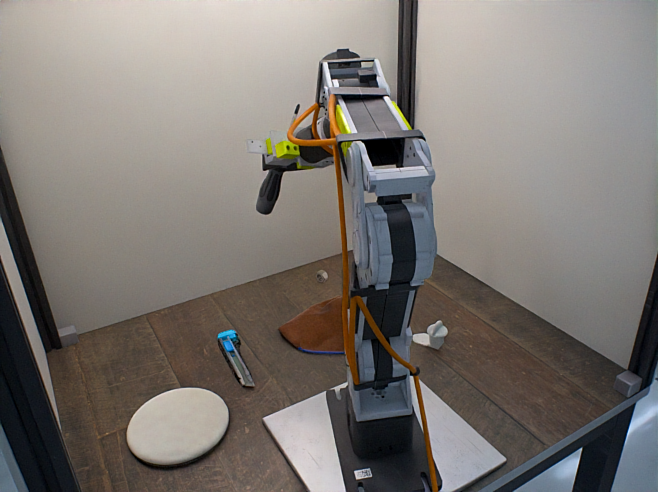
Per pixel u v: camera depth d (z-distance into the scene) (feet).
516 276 3.690
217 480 2.542
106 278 3.531
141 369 3.253
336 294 3.912
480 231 3.883
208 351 3.386
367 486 2.413
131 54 3.116
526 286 3.634
